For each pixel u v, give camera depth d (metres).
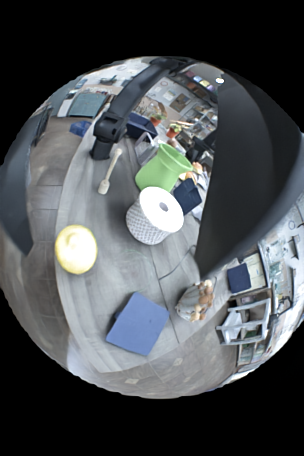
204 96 1.854
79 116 1.544
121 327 0.131
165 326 0.183
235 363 0.754
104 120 0.174
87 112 1.477
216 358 0.795
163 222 0.212
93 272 0.166
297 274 0.820
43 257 0.550
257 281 1.130
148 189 0.231
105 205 0.236
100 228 0.209
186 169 0.248
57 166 0.881
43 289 0.442
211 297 0.192
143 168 0.290
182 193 0.372
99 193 0.239
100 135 0.210
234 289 0.356
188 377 0.460
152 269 0.235
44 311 0.349
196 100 2.058
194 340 0.885
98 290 0.156
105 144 0.242
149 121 0.662
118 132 0.217
